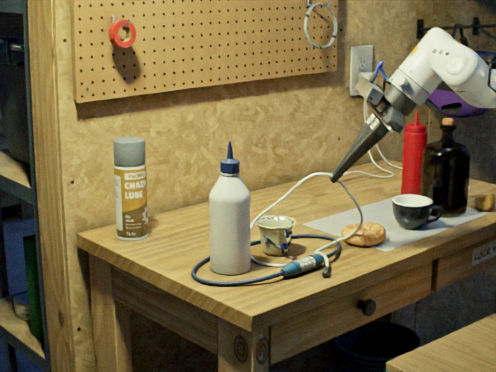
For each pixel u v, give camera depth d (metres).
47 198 1.700
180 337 1.938
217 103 1.876
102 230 1.690
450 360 1.494
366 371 2.065
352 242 1.599
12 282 3.653
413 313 2.602
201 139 1.864
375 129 1.456
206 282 1.406
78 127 1.639
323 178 2.108
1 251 2.289
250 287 1.400
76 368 1.747
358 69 2.177
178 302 1.469
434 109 2.277
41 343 1.967
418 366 1.473
